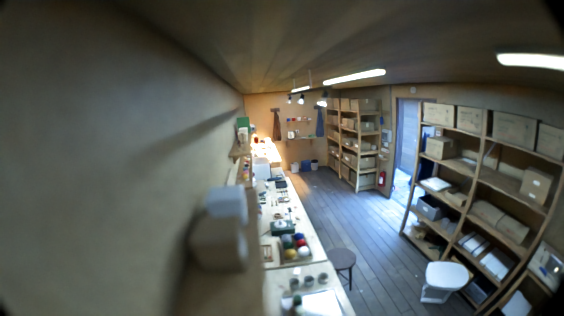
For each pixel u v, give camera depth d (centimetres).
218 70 116.8
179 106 58.0
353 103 354.1
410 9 30.8
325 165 555.5
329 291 92.2
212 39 56.7
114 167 25.3
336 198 371.4
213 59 85.4
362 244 234.6
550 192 42.1
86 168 18.8
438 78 152.2
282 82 248.2
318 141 533.7
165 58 46.1
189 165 63.1
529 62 19.3
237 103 300.2
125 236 24.3
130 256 23.8
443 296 107.1
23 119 8.3
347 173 420.0
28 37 5.8
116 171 25.7
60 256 10.5
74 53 14.6
